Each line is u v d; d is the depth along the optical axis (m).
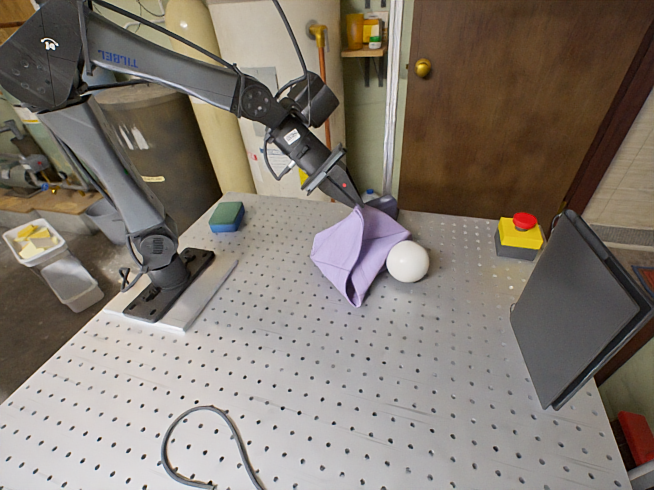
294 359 0.482
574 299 0.347
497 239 0.643
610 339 0.293
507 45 1.176
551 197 1.512
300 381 0.454
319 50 1.091
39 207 2.057
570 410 0.402
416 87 1.343
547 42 1.143
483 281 0.581
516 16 1.117
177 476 0.369
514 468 0.358
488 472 0.357
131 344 0.522
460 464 0.364
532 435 0.383
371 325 0.521
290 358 0.484
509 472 0.356
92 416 0.434
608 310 0.296
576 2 1.058
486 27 1.157
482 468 0.360
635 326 0.280
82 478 0.377
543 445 0.374
